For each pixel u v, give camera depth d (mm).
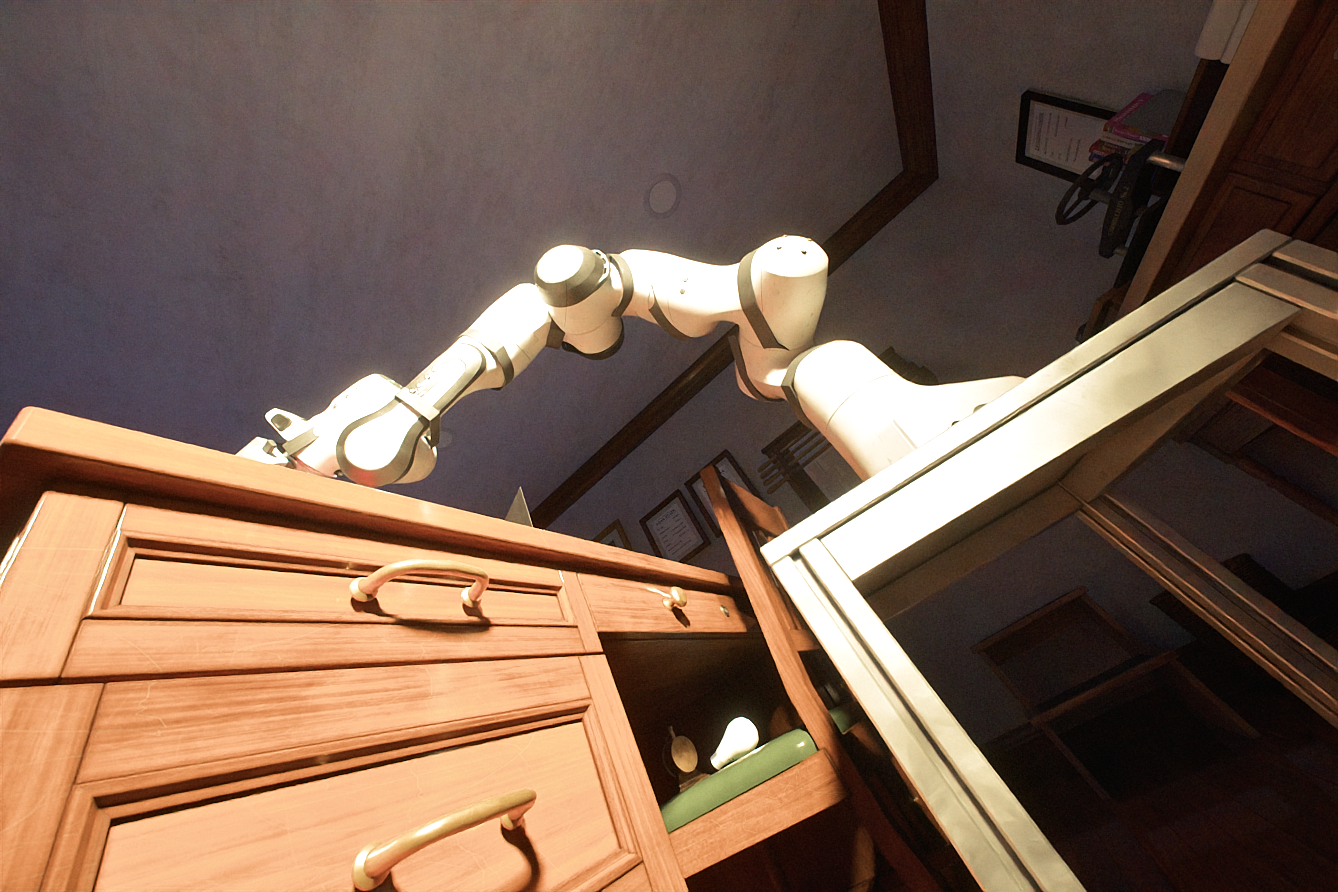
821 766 635
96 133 1224
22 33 1071
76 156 1239
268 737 248
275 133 1362
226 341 1706
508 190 1727
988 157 2022
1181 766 1116
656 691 927
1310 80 626
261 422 1986
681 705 1206
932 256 2282
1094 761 1425
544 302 696
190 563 280
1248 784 912
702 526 2548
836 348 542
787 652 715
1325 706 421
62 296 1430
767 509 1122
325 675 289
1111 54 1355
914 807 934
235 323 1676
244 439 2010
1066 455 286
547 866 321
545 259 671
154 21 1134
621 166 1830
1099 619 1428
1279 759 935
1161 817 963
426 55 1374
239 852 218
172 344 1643
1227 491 1475
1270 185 749
